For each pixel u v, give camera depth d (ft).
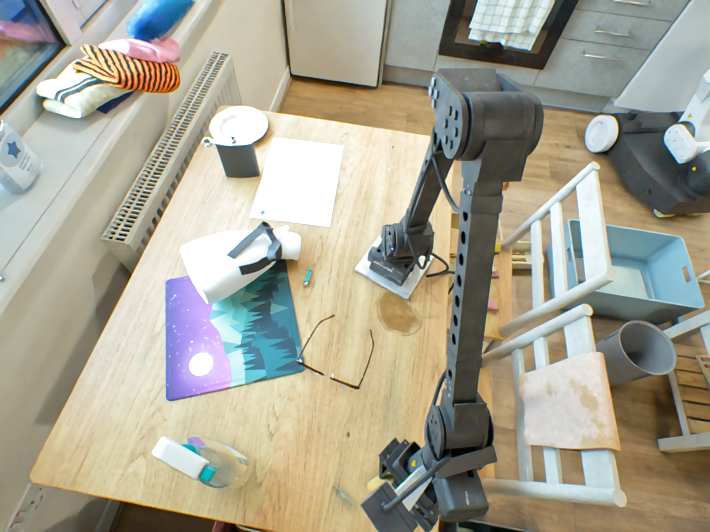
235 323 2.768
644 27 6.349
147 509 4.225
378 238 3.160
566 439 2.375
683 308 5.061
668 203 6.259
